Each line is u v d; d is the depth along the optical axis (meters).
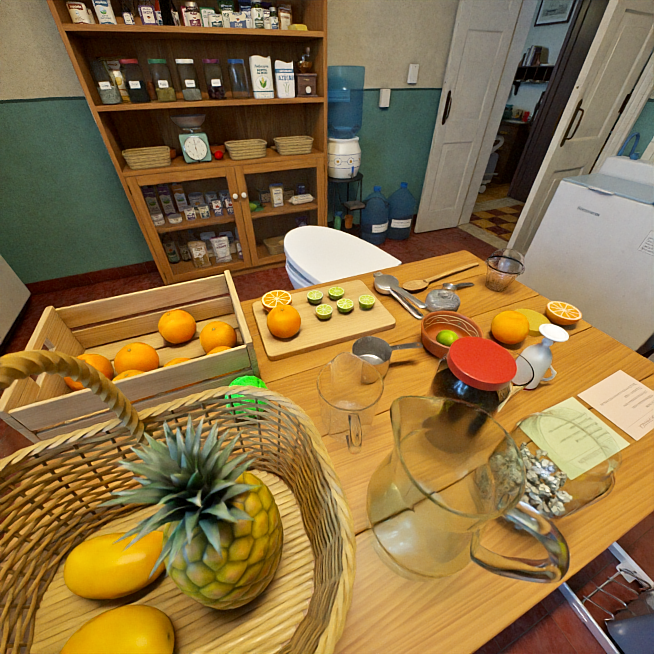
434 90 2.394
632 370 0.610
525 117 3.904
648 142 1.628
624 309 1.468
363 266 1.367
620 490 0.432
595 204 1.467
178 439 0.215
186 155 1.749
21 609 0.317
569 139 1.597
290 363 0.628
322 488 0.319
